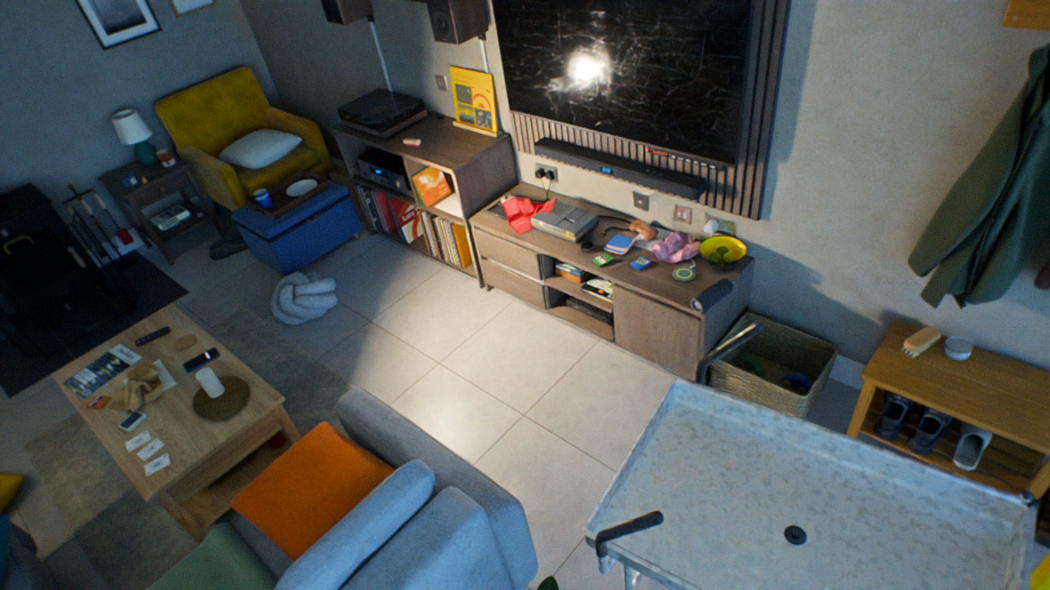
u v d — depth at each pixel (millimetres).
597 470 2615
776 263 2670
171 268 4265
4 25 3575
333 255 4120
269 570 1982
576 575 2291
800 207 2437
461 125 3455
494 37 2999
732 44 2126
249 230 3831
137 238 4518
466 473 1964
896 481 1658
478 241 3351
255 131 4369
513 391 3009
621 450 2674
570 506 2506
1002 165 1723
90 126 4066
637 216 3061
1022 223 1829
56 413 3321
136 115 4017
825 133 2201
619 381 2968
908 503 1613
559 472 2632
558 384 3005
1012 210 1868
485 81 3190
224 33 4469
